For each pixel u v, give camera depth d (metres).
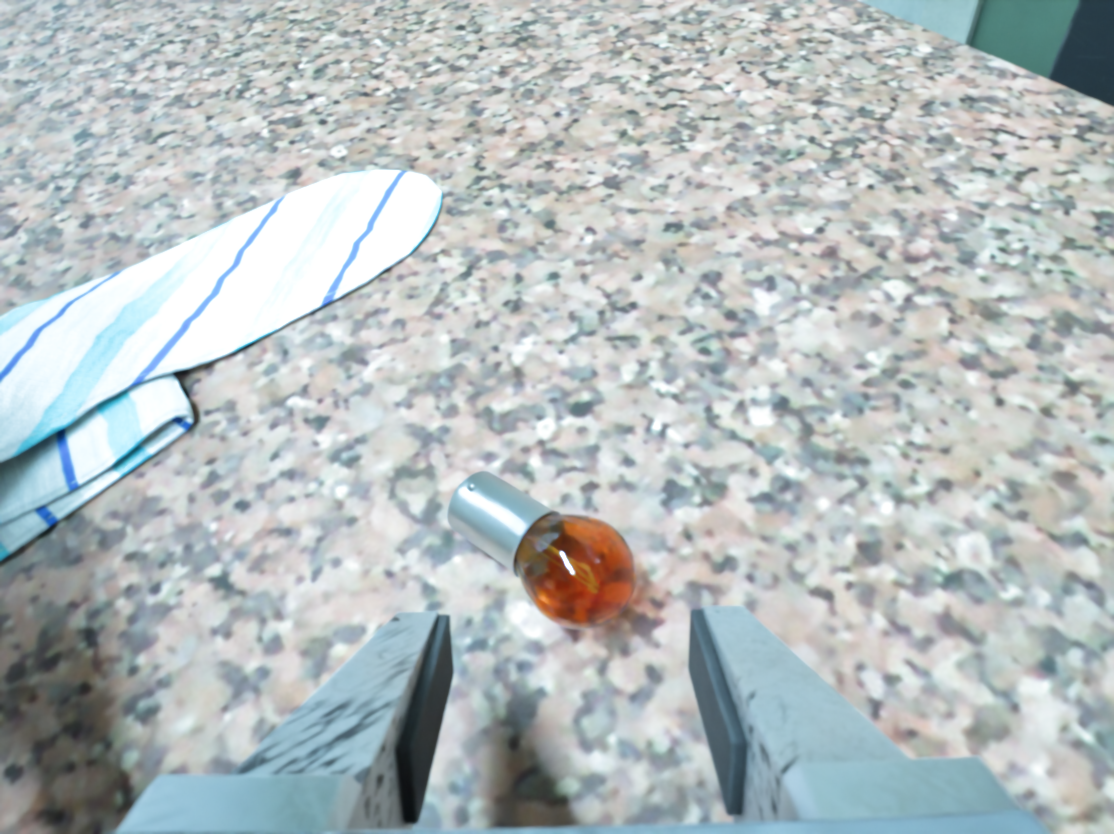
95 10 0.386
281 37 0.339
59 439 0.190
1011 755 0.129
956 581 0.149
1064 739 0.129
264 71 0.319
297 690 0.148
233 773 0.076
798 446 0.173
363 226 0.238
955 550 0.153
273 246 0.236
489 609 0.155
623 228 0.228
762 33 0.298
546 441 0.181
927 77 0.267
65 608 0.164
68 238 0.255
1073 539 0.152
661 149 0.253
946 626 0.144
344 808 0.067
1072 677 0.136
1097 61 0.404
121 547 0.173
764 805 0.082
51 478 0.183
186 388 0.204
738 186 0.236
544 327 0.205
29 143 0.301
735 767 0.090
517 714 0.141
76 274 0.241
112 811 0.136
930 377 0.182
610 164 0.250
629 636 0.149
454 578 0.160
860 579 0.152
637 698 0.141
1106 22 0.390
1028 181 0.225
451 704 0.144
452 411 0.189
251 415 0.195
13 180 0.284
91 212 0.264
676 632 0.148
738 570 0.155
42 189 0.277
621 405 0.186
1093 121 0.242
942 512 0.159
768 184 0.236
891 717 0.135
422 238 0.233
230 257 0.235
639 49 0.299
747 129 0.256
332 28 0.340
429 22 0.333
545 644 0.149
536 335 0.203
